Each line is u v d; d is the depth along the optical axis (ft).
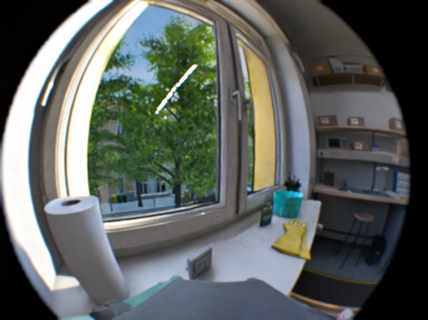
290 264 0.811
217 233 1.574
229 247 1.253
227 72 1.495
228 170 1.611
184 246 1.267
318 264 2.518
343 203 3.127
